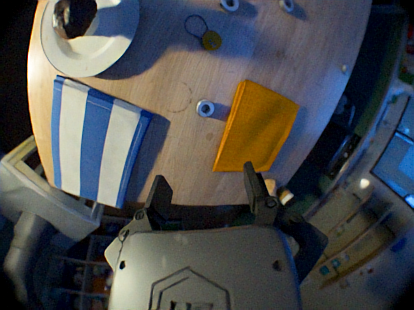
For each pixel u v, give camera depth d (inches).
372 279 22.45
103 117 8.33
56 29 2.82
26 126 24.78
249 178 4.03
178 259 2.06
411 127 60.60
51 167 8.57
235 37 8.32
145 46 7.09
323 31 9.06
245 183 4.90
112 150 9.98
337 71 12.64
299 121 15.33
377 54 25.74
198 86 9.83
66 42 4.59
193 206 77.51
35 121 6.08
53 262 25.32
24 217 7.45
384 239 26.44
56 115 6.65
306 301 45.52
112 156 10.25
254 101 11.32
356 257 35.30
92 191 11.31
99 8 4.34
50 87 5.65
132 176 12.40
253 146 14.41
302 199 57.62
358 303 21.00
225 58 9.13
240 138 13.17
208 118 11.61
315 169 54.77
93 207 14.78
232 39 8.37
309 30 8.85
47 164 8.24
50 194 9.50
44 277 21.29
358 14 7.68
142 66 7.78
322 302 37.34
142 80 8.32
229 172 16.25
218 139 13.13
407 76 18.93
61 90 5.92
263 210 3.13
